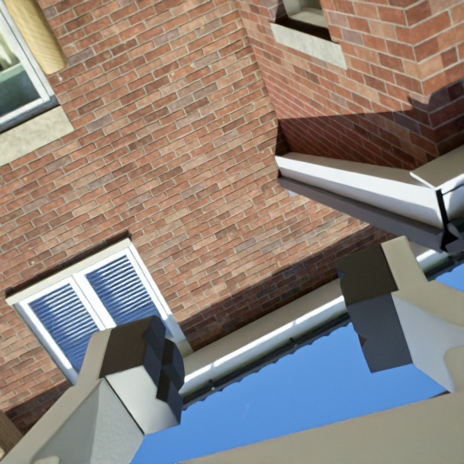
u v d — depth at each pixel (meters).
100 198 5.049
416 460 0.064
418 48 2.341
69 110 4.686
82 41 4.502
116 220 5.168
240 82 4.948
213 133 5.070
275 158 5.317
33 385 5.640
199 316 5.803
